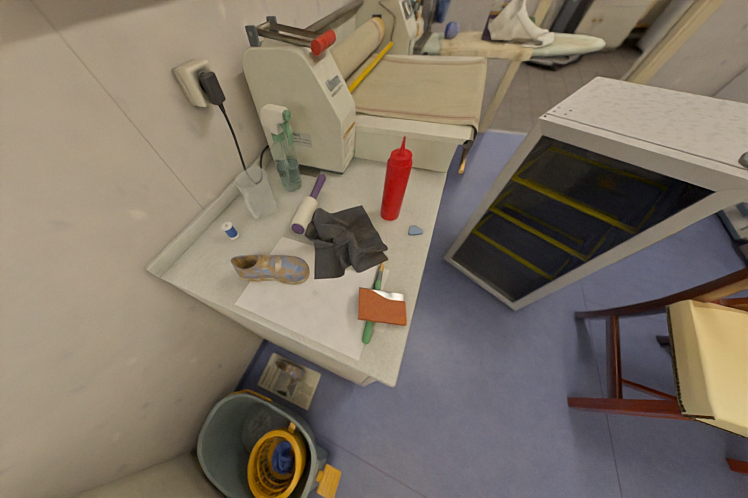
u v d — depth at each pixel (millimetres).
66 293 383
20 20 268
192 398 772
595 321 1116
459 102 660
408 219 554
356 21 930
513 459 860
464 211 1608
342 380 1061
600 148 606
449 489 829
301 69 479
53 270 360
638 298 1162
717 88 1452
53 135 318
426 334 1148
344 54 677
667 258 1274
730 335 641
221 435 859
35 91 293
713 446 835
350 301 442
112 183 395
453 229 1523
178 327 624
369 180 654
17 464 392
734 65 1364
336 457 906
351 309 432
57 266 362
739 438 841
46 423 412
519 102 2452
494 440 895
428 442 909
